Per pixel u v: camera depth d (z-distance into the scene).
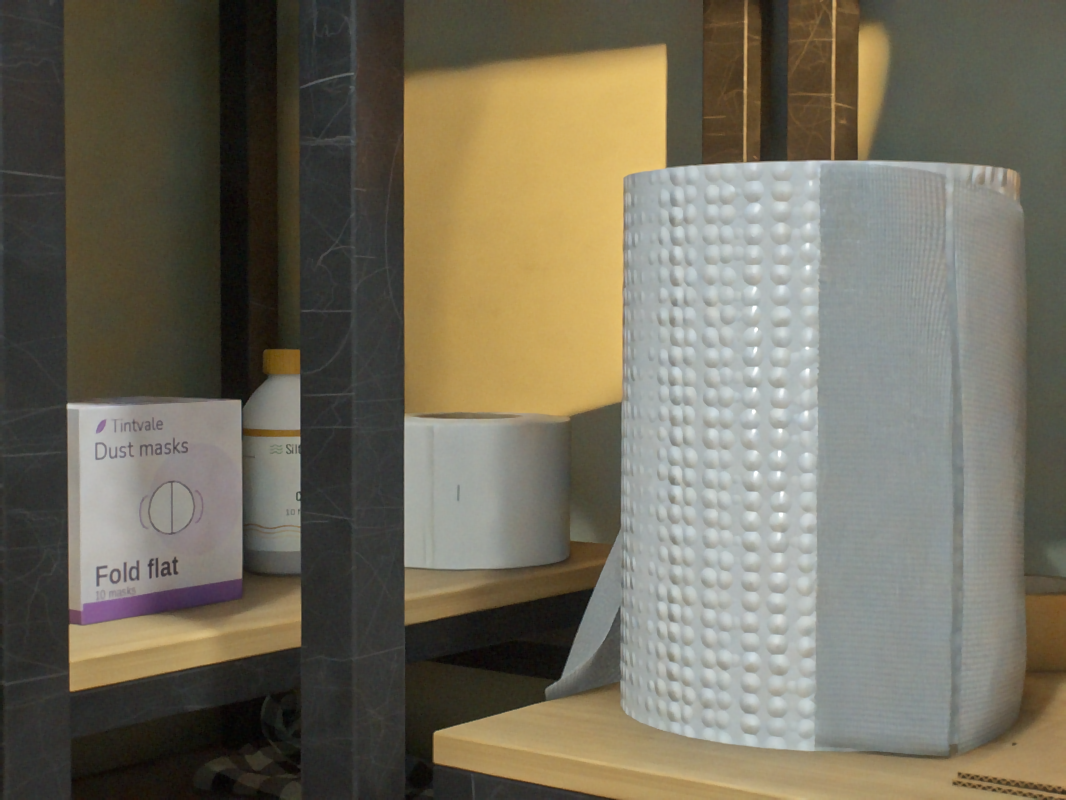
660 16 1.505
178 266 1.757
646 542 0.995
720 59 1.397
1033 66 1.315
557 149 1.573
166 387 1.749
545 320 1.587
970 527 0.923
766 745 0.945
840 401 0.926
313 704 0.950
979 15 1.338
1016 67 1.322
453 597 1.220
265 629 1.082
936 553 0.918
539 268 1.589
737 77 1.388
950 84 1.354
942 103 1.358
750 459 0.942
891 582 0.924
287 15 1.762
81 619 1.075
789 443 0.935
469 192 1.634
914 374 0.920
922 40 1.366
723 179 0.944
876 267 0.921
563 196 1.571
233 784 1.611
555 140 1.574
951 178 0.938
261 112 1.721
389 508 0.949
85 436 1.073
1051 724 0.974
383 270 0.940
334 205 0.929
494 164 1.615
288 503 1.277
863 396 0.924
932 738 0.919
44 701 0.882
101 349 1.686
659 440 0.981
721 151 1.399
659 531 0.983
